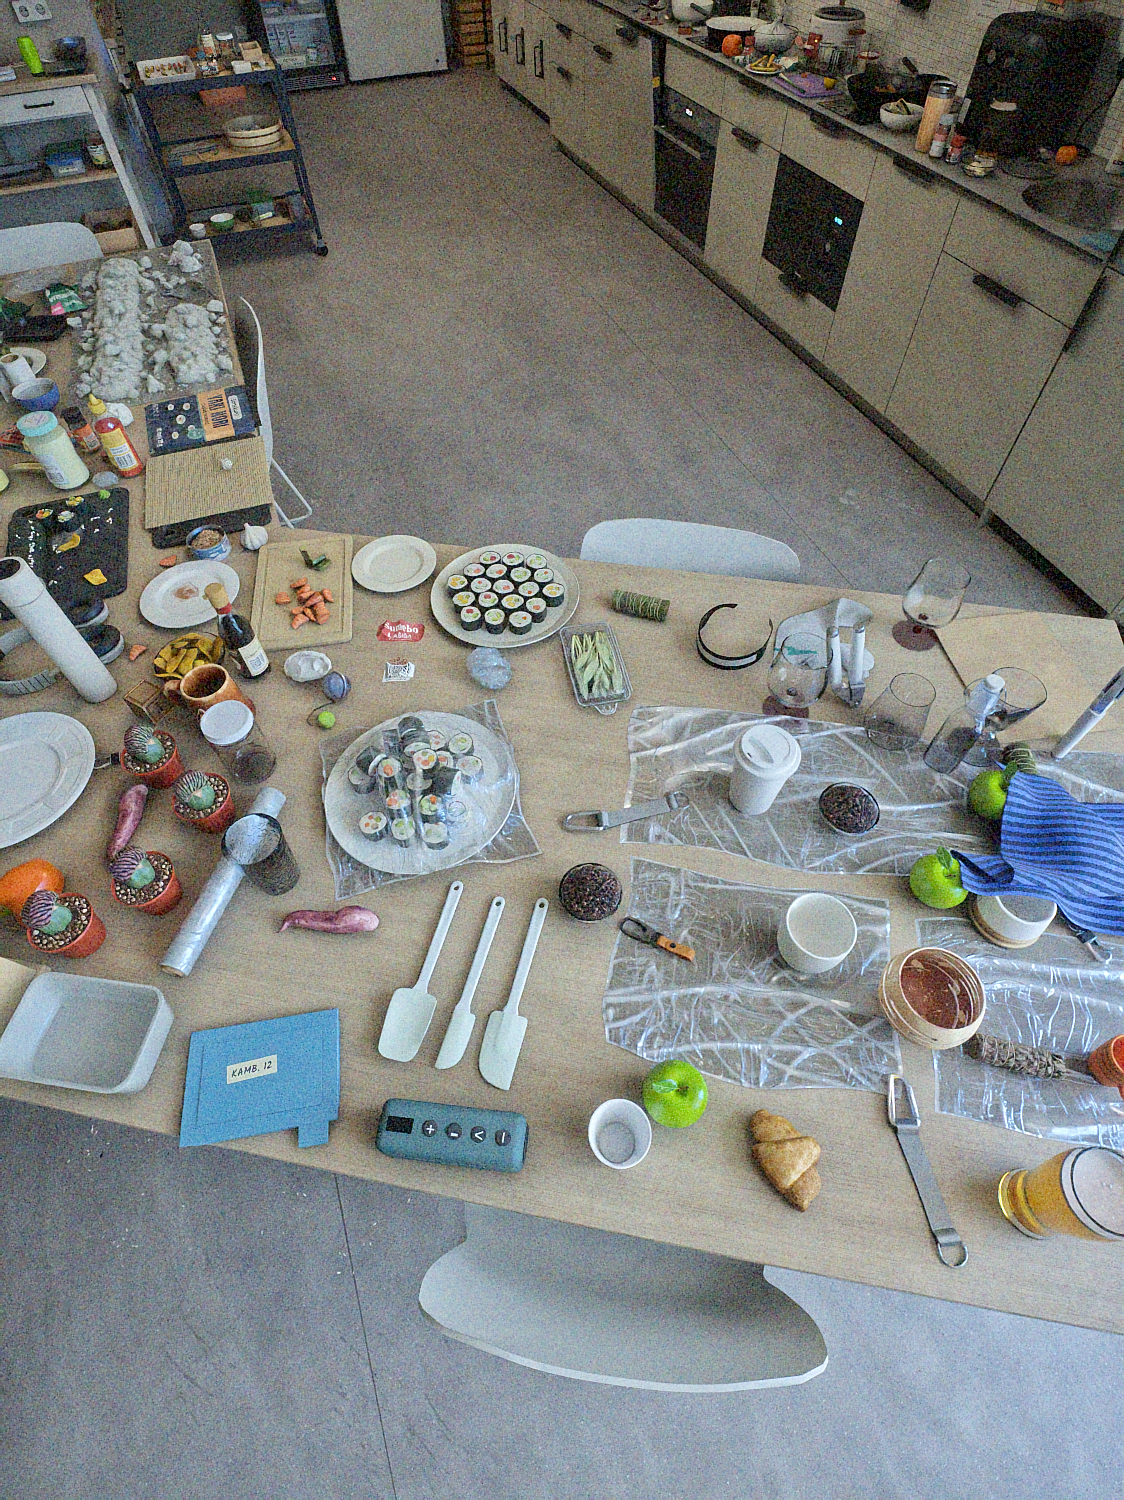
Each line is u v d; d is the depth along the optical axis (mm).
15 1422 1306
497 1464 1270
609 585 1454
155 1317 1396
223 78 3459
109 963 1025
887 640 1359
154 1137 1578
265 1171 1539
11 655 1369
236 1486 1256
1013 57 2276
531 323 3665
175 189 4037
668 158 3863
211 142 3901
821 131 2799
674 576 1466
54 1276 1434
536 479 2914
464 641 1372
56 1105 919
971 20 2706
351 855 1097
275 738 1248
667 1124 855
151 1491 1253
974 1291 797
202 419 1805
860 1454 1270
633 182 4205
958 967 934
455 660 1345
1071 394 2204
